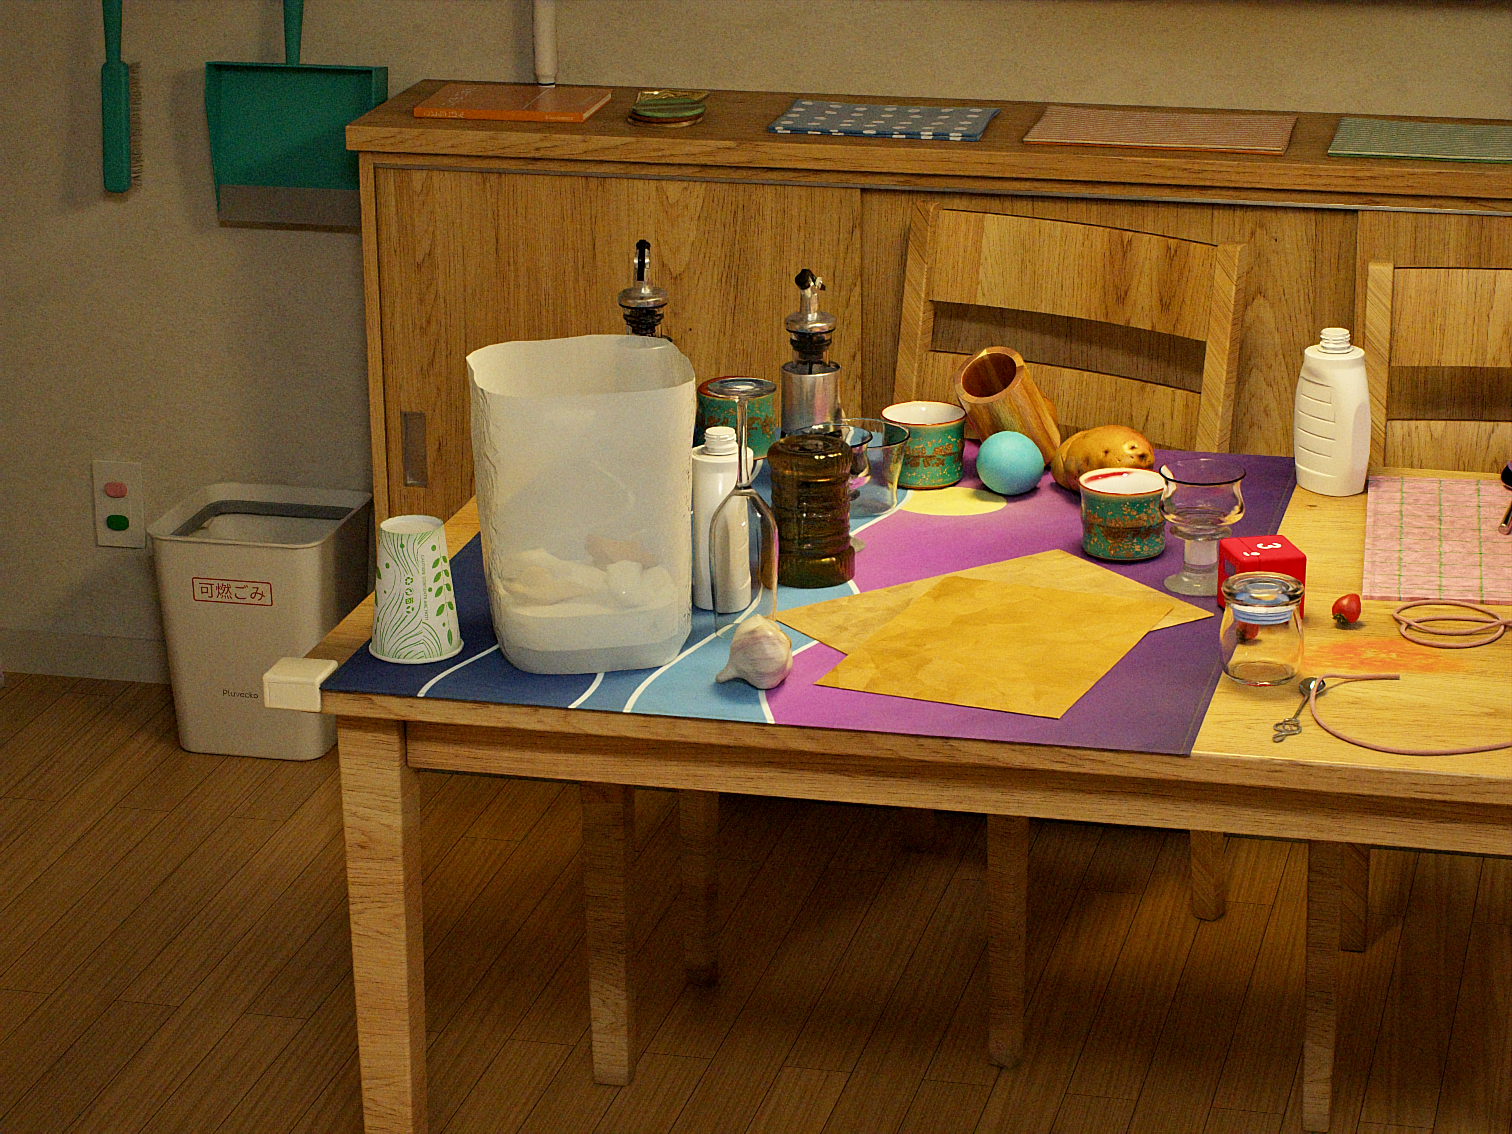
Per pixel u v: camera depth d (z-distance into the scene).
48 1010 4.265
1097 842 4.683
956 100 4.734
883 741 3.088
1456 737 3.049
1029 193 4.477
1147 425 4.324
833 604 3.368
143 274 5.088
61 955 4.406
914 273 4.446
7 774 4.945
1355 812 3.067
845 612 3.348
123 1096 4.060
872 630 3.303
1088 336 4.535
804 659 3.239
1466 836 3.050
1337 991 4.268
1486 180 4.326
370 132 4.635
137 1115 4.017
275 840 4.724
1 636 5.298
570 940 4.428
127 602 5.244
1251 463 3.755
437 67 4.900
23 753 5.016
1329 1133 3.942
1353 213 4.414
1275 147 4.425
